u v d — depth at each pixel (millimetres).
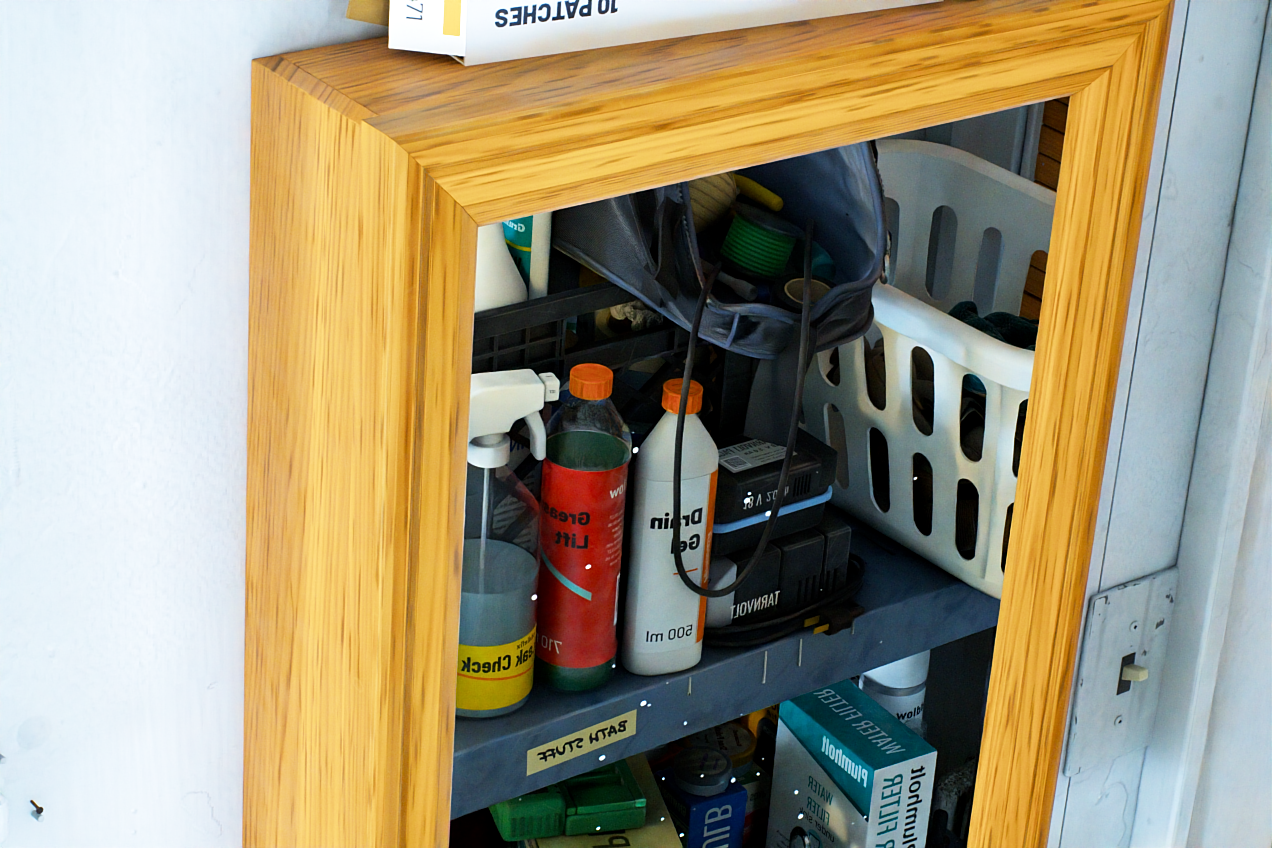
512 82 1144
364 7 1150
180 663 1242
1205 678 1657
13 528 1163
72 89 1103
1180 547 1644
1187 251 1550
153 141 1134
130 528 1198
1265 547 1663
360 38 1174
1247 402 1582
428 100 1120
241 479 1224
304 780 1241
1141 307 1546
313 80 1130
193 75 1133
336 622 1188
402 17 1151
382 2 1154
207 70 1136
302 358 1164
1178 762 1681
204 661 1249
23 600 1180
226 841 1296
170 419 1189
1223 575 1629
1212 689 1666
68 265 1132
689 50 1191
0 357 1129
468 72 1150
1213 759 1715
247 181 1168
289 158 1139
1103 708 1654
